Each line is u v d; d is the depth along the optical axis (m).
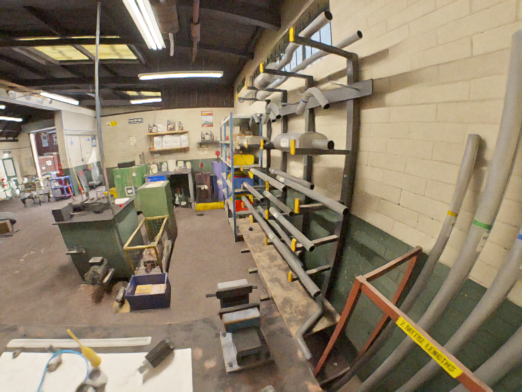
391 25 0.521
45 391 0.220
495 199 0.270
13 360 0.249
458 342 0.291
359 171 0.906
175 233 2.774
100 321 1.159
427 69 0.450
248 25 1.826
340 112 0.981
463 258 0.332
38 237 2.284
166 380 0.341
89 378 0.269
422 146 0.543
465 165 0.369
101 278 1.395
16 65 1.793
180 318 1.372
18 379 0.216
